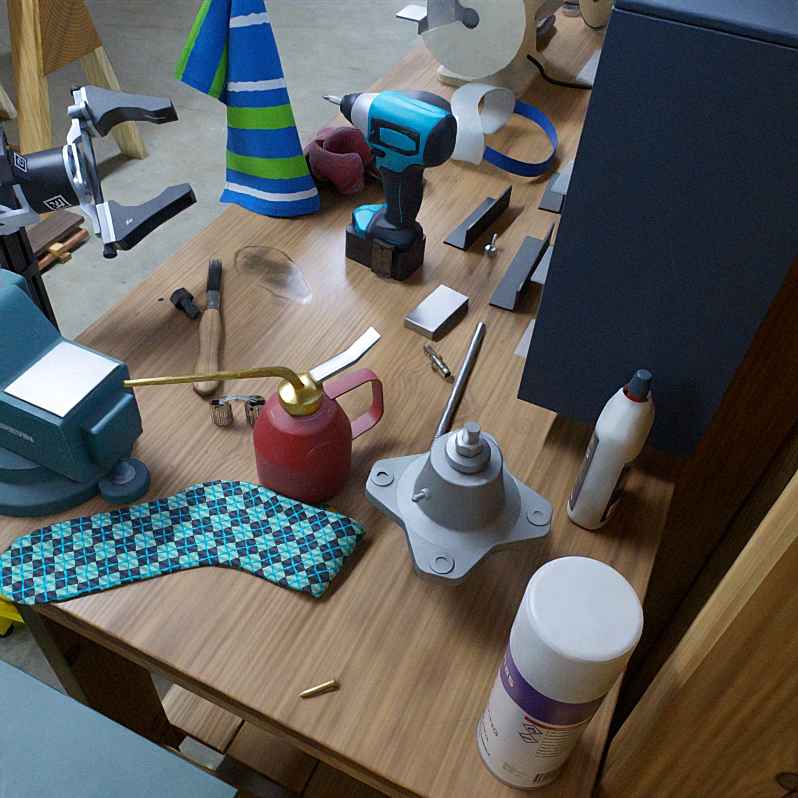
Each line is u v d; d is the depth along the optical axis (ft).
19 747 1.771
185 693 3.951
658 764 1.623
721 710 1.398
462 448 1.860
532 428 2.534
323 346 2.745
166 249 7.824
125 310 2.813
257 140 3.109
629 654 1.333
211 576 2.093
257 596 2.060
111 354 2.654
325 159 3.267
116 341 2.699
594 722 1.883
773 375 2.465
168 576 2.085
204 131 9.504
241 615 2.020
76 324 6.982
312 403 2.074
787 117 1.575
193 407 2.509
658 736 1.550
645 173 1.776
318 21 12.065
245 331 2.774
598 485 2.121
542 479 2.391
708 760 1.527
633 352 2.113
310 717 1.850
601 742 1.851
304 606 2.048
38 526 2.168
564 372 2.264
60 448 2.000
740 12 1.536
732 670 1.309
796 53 1.496
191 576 2.089
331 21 12.096
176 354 2.673
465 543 1.937
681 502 3.000
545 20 4.722
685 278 1.904
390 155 2.699
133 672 3.252
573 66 4.515
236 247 3.115
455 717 1.871
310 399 2.074
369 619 2.034
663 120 1.683
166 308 2.834
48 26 7.063
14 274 2.094
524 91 4.229
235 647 1.959
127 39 11.195
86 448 2.056
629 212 1.855
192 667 1.917
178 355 2.670
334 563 2.086
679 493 2.973
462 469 1.873
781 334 2.361
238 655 1.945
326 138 3.399
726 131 1.642
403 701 1.890
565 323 2.148
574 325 2.139
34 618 2.544
